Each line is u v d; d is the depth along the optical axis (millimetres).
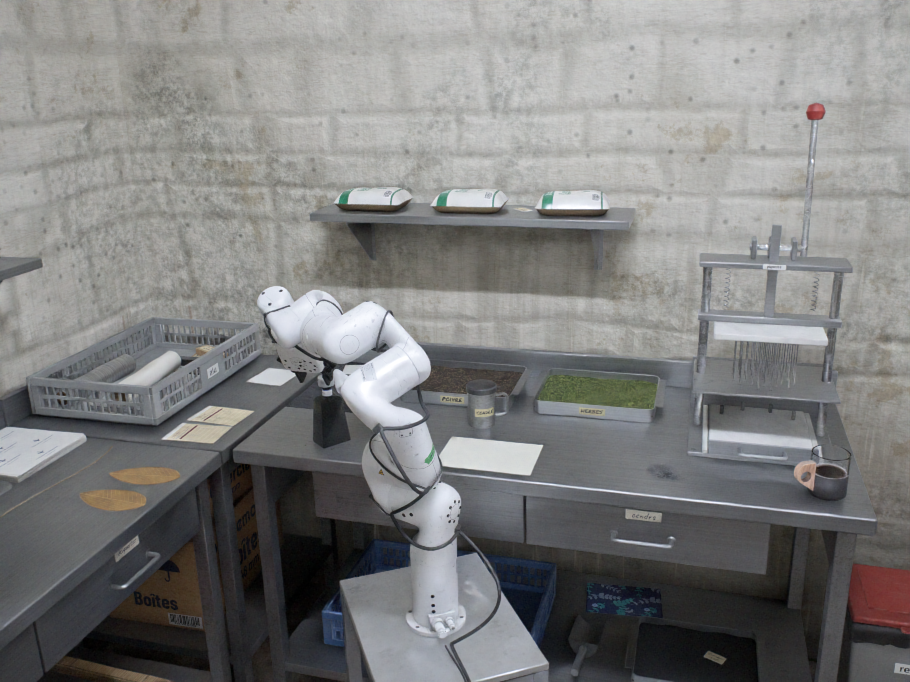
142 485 1981
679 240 2392
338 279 2725
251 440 2206
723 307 2415
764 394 2013
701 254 2104
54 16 2438
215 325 2833
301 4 2489
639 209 2397
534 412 2339
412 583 1736
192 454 2134
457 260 2591
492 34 2365
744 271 2372
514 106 2409
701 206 2349
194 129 2701
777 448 1988
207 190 2754
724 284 2396
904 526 2464
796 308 2364
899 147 2174
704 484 1923
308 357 1960
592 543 1996
